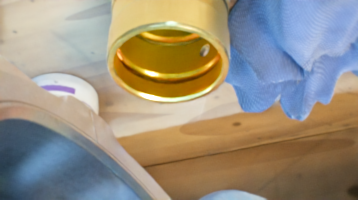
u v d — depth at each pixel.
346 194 0.618
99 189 0.099
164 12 0.470
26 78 0.100
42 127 0.091
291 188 0.637
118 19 0.486
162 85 0.526
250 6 0.533
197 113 0.641
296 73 0.518
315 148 0.652
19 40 0.577
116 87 0.617
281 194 0.637
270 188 0.644
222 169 0.671
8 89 0.087
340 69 0.541
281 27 0.493
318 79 0.543
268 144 0.670
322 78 0.543
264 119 0.646
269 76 0.517
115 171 0.099
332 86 0.544
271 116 0.643
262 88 0.536
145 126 0.656
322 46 0.511
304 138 0.661
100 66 0.598
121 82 0.506
